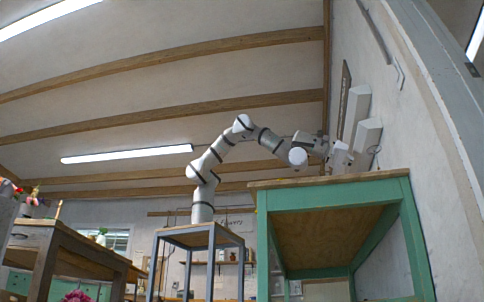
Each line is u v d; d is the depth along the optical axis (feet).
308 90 10.309
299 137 5.124
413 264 2.904
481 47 8.074
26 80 9.868
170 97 10.845
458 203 2.169
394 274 3.971
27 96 10.621
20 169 16.026
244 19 8.088
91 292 13.522
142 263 15.955
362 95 4.697
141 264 15.972
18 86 10.111
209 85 10.326
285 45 8.818
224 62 9.449
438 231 2.563
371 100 4.745
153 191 16.937
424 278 2.664
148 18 8.018
